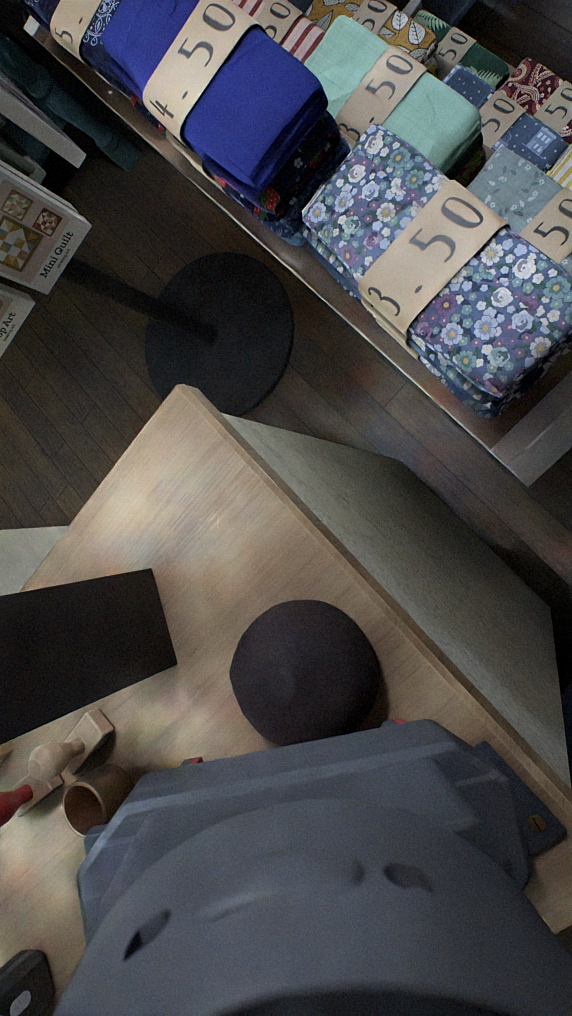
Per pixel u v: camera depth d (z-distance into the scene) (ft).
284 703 1.196
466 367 1.070
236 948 0.193
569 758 3.155
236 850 0.262
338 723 1.208
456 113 1.523
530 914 0.258
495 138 2.106
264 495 1.432
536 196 1.531
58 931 1.771
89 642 1.303
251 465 1.450
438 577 2.192
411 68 1.563
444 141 1.535
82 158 2.427
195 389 1.583
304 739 1.214
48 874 1.782
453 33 2.625
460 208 1.049
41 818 1.787
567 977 0.213
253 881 0.223
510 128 2.089
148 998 0.185
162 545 1.564
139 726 1.615
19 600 1.173
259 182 1.157
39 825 1.792
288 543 1.409
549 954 0.223
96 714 1.637
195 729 1.537
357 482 2.491
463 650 1.698
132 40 1.235
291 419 4.552
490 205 1.577
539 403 1.224
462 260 1.051
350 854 0.246
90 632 1.315
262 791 0.472
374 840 0.261
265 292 4.537
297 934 0.194
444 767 0.483
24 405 5.758
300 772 0.482
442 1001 0.167
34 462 5.721
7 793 1.646
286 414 4.568
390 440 4.230
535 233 1.529
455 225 1.054
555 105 2.378
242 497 1.458
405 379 4.172
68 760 1.547
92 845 0.516
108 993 0.203
